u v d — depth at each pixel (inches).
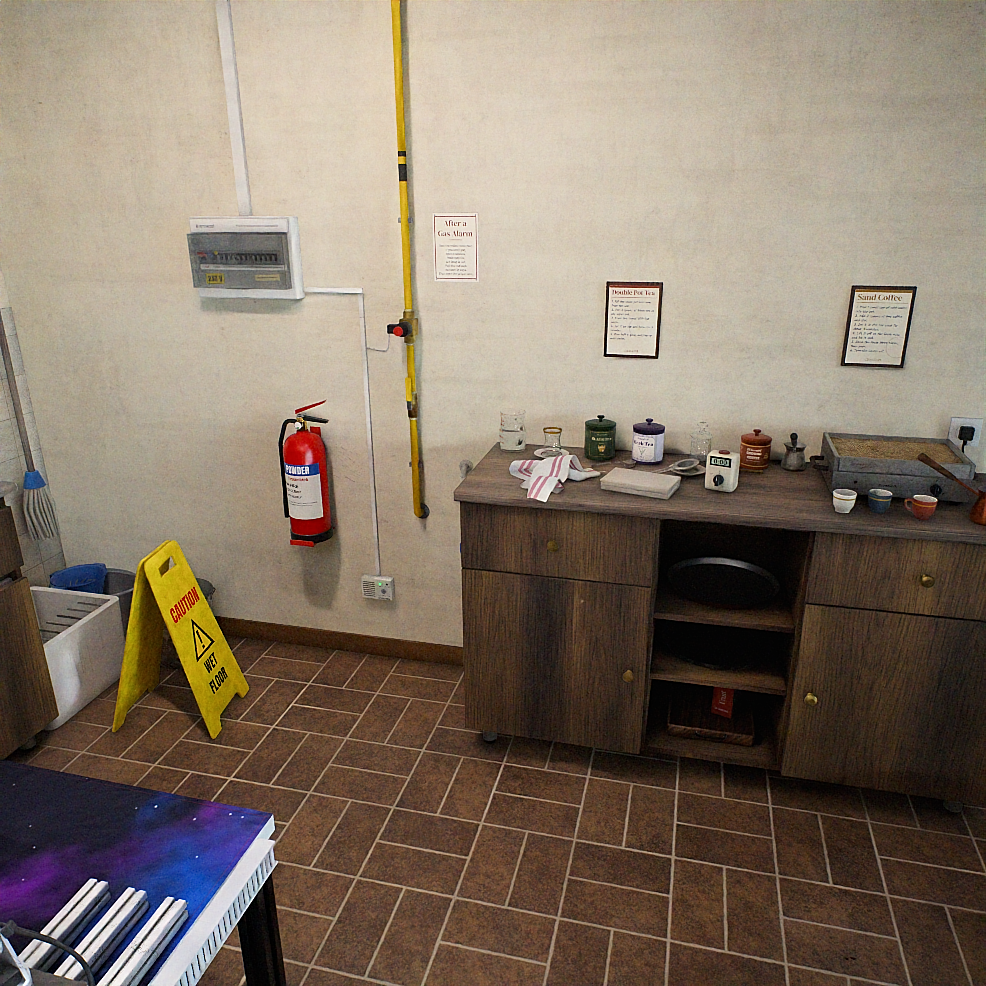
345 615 122.62
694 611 89.89
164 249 109.22
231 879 46.64
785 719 89.36
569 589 89.53
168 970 41.12
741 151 88.34
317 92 97.23
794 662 86.78
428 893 80.61
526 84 91.31
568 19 88.07
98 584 124.59
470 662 96.08
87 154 107.24
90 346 117.36
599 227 94.63
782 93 85.54
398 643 121.41
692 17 85.19
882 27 81.48
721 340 95.61
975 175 83.84
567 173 93.46
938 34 80.56
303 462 107.77
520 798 93.40
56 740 104.02
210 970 72.65
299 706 110.75
